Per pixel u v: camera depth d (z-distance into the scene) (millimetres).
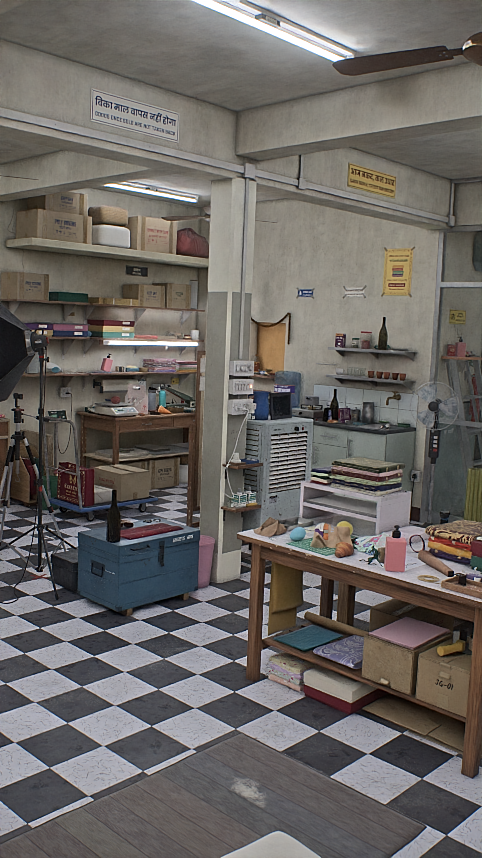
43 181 6486
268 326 8421
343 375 7692
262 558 3785
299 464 5651
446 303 7235
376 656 3434
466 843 2666
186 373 8834
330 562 3424
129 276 8466
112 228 7797
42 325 7460
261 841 2168
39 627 4437
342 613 4380
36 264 7662
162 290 8461
